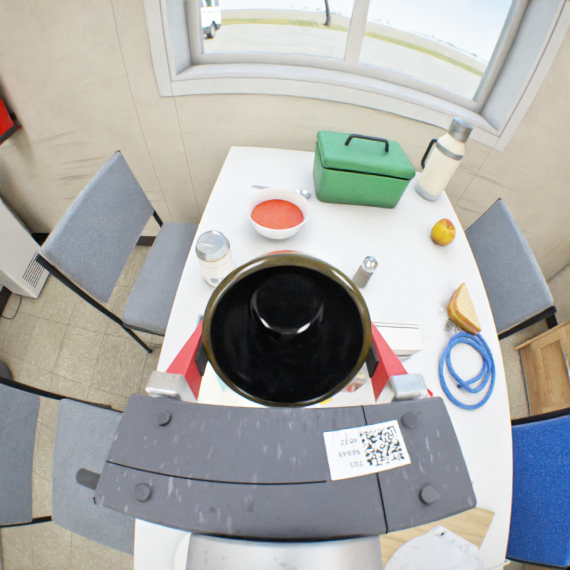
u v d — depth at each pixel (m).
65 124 0.726
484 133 0.673
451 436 0.071
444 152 0.596
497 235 0.690
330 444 0.074
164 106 0.734
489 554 0.232
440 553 0.213
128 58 0.551
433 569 0.185
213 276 0.488
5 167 0.842
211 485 0.062
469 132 0.521
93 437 0.547
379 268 0.589
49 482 0.712
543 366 0.980
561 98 0.421
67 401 0.589
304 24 14.050
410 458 0.067
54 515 0.377
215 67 0.680
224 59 0.704
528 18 0.298
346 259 0.596
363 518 0.053
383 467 0.066
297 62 0.710
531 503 0.305
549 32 0.257
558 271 1.278
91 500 0.443
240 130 0.835
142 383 1.076
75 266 0.556
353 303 0.123
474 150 0.753
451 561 0.185
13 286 1.086
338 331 0.165
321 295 0.190
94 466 0.502
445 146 0.584
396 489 0.059
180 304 0.511
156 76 0.623
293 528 0.052
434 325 0.520
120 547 0.382
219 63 0.717
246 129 0.831
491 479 0.333
